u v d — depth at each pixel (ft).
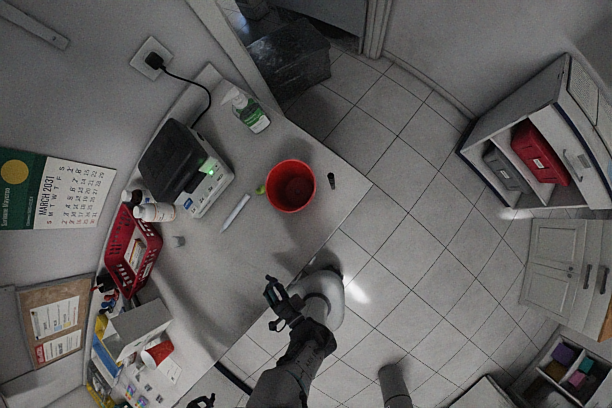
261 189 1.545
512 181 3.102
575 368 1.903
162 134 1.259
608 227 1.423
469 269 3.929
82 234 1.284
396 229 4.233
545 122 1.506
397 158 4.258
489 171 3.553
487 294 3.813
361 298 4.303
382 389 3.520
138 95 1.128
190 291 1.682
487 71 2.564
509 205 3.630
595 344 1.652
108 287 1.617
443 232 4.065
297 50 3.475
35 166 0.618
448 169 4.070
